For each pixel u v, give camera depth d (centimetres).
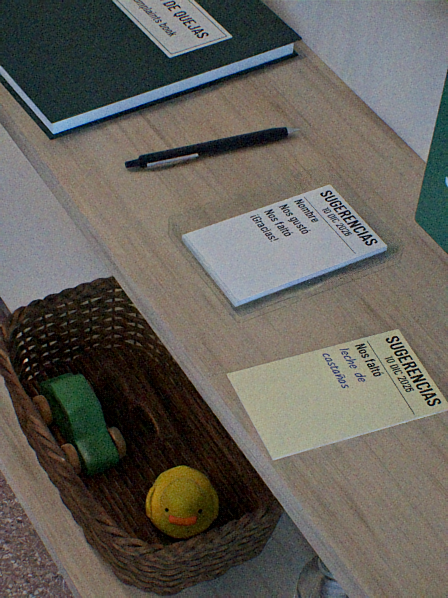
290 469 86.0
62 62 110.1
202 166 105.6
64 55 110.8
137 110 109.5
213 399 90.8
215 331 93.7
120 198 102.4
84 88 108.0
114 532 130.4
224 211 102.2
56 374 155.6
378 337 94.2
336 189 104.8
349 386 91.0
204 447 150.2
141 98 109.4
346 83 114.2
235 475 147.7
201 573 136.4
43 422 138.9
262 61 114.6
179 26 114.6
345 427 88.5
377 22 107.5
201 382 91.7
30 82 108.0
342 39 112.6
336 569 82.7
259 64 114.7
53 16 114.3
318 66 115.5
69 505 141.3
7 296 222.5
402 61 106.3
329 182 105.3
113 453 144.5
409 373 92.2
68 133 106.9
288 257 98.0
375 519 83.9
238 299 94.8
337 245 99.3
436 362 93.2
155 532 141.8
